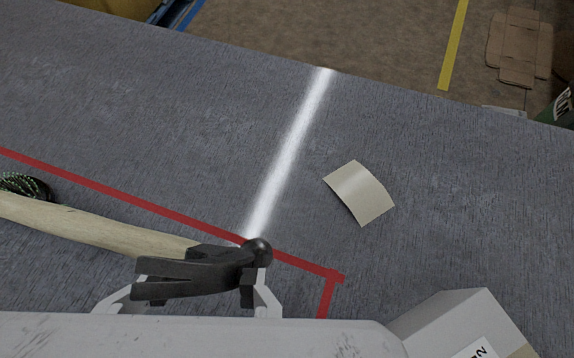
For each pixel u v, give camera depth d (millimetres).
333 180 444
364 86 520
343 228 419
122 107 522
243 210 436
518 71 1464
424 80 1479
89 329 131
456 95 1434
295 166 462
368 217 421
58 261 416
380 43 1593
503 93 1428
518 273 386
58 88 546
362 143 474
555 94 1414
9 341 126
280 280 394
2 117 524
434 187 439
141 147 487
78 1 1342
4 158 489
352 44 1598
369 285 387
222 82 537
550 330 358
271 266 401
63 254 419
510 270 387
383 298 380
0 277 410
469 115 487
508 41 1547
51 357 119
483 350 266
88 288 399
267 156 471
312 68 542
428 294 380
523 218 415
